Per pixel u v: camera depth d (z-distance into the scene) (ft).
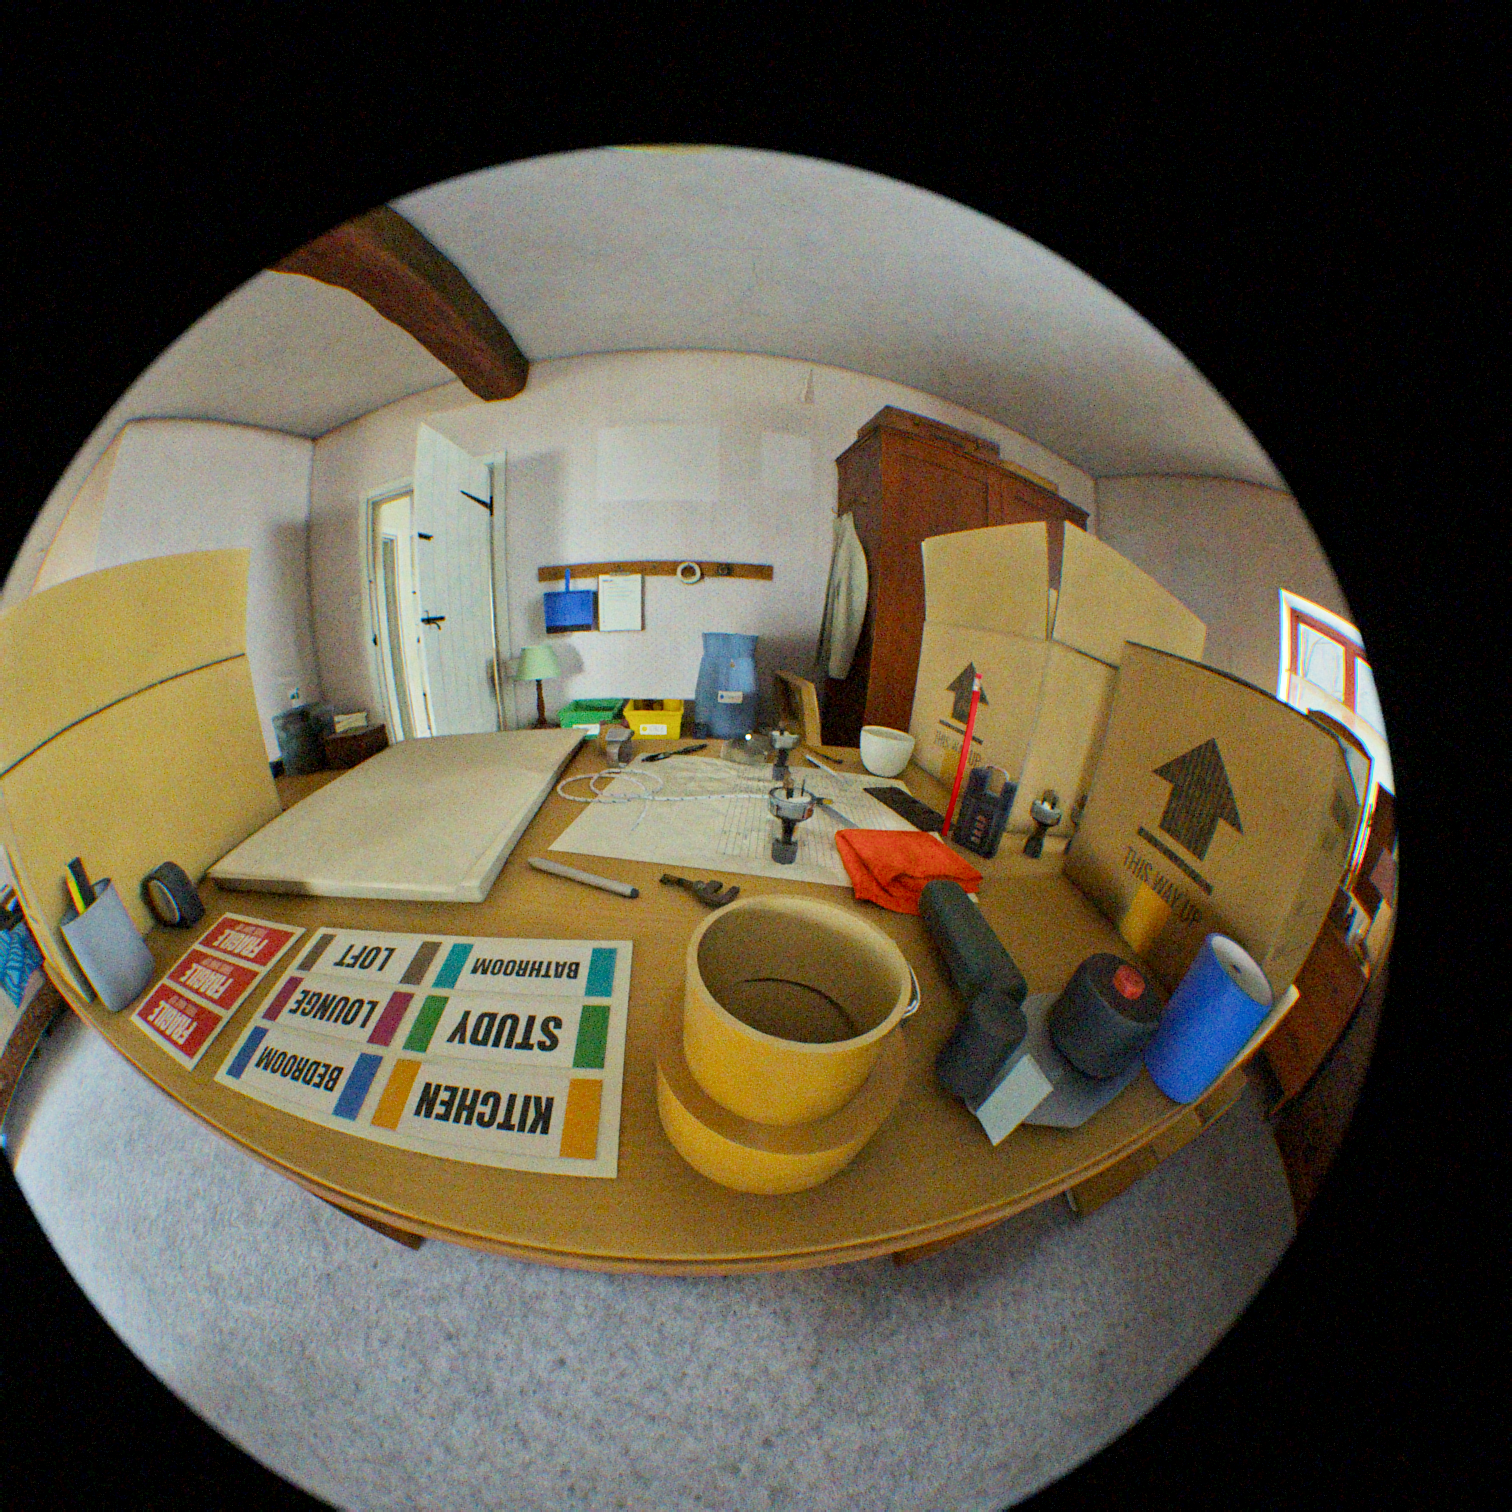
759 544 6.050
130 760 0.716
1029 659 1.270
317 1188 0.441
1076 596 1.008
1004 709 1.481
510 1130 0.595
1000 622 1.389
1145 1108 0.473
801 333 3.141
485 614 6.401
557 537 6.006
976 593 1.485
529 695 7.479
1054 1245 1.589
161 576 0.579
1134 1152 1.418
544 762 1.906
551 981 0.886
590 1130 0.608
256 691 5.335
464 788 1.651
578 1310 1.738
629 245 1.277
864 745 2.020
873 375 3.929
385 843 1.256
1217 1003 0.378
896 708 5.605
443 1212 0.463
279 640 5.596
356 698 7.335
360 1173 0.482
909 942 0.998
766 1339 1.569
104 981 0.497
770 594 6.501
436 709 5.218
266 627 5.157
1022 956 0.926
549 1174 0.543
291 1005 0.744
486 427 4.736
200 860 1.132
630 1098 0.668
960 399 3.719
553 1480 0.600
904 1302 1.625
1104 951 0.904
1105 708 1.237
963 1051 0.568
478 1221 0.462
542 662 6.421
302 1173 0.450
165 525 1.942
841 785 1.914
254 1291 1.074
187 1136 1.865
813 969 0.661
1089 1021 0.561
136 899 0.784
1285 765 0.276
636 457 5.258
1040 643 1.187
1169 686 0.674
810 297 2.155
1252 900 0.422
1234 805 0.487
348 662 6.924
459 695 5.867
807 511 5.673
